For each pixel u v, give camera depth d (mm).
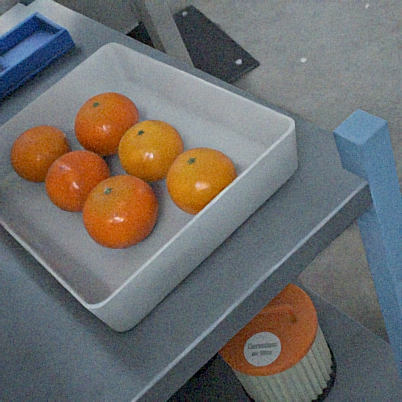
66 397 473
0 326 541
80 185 559
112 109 598
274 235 505
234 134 588
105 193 520
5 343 527
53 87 662
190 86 602
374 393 775
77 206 568
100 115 595
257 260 495
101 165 573
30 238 594
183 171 511
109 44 679
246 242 510
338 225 510
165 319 489
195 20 2410
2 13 975
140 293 473
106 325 504
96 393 467
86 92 685
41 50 781
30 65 782
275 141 544
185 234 475
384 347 808
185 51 1204
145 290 475
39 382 490
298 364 722
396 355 730
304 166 542
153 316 494
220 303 481
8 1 973
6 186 660
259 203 520
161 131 559
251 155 568
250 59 2137
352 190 508
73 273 548
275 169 512
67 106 678
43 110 664
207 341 473
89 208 520
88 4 1100
